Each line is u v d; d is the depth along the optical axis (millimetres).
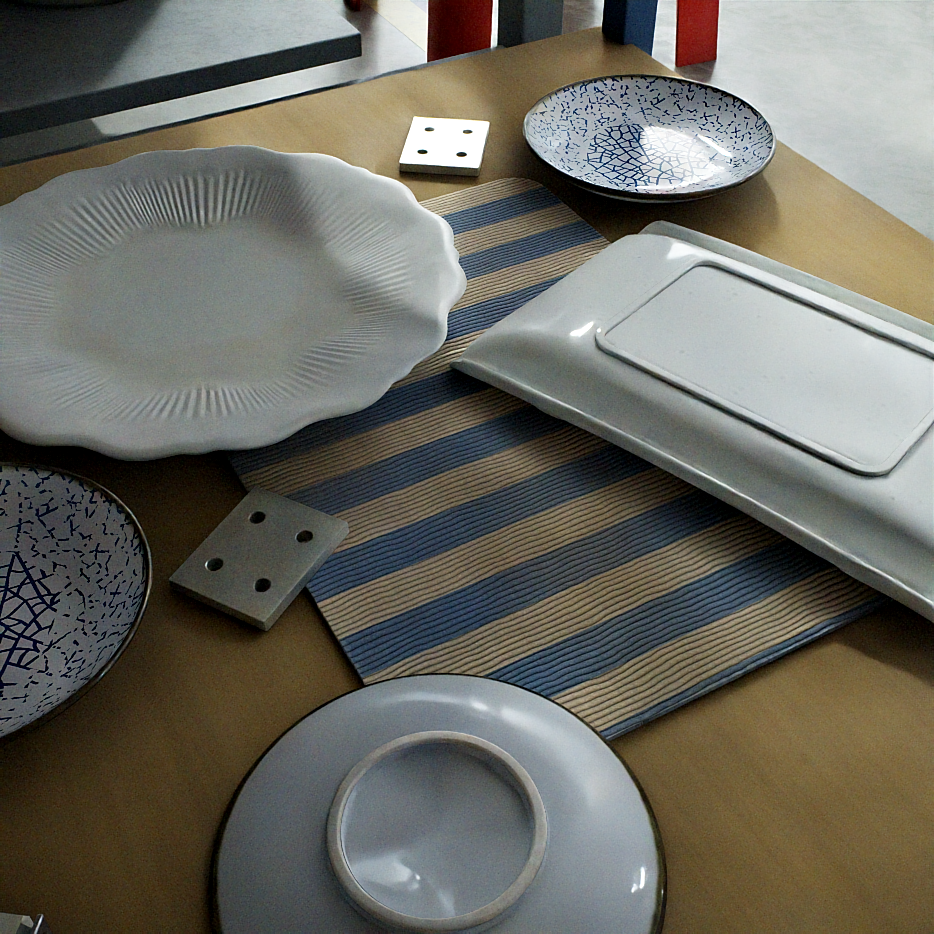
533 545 528
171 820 434
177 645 491
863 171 1189
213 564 518
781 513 529
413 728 434
